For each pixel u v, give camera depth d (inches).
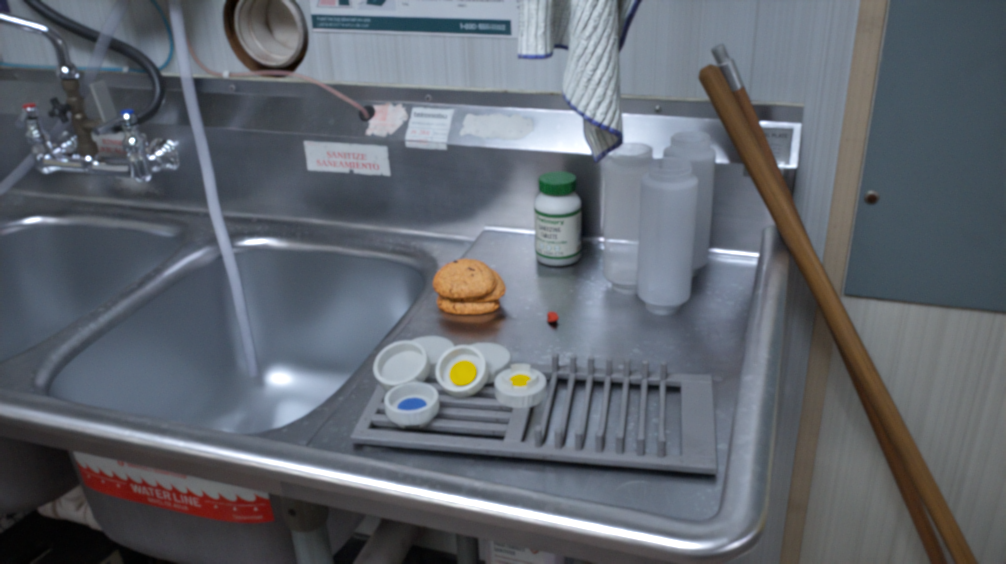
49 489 49.00
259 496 40.11
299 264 57.12
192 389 55.52
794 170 46.21
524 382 36.77
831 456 55.48
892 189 46.67
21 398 35.77
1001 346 48.83
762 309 39.81
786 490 57.72
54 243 62.94
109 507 43.79
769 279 42.36
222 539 41.90
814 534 58.57
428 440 34.57
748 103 44.28
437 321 43.98
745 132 43.75
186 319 54.33
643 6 46.86
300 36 54.67
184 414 54.86
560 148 50.06
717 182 47.85
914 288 48.67
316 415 38.74
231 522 41.14
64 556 63.26
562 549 30.70
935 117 44.41
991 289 47.34
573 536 28.20
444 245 54.28
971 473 52.88
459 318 44.16
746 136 43.78
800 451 55.82
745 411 33.02
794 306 51.74
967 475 53.03
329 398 40.06
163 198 61.22
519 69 50.67
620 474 32.99
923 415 52.20
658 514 28.41
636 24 47.40
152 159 57.65
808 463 56.03
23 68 62.23
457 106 52.68
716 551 27.04
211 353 56.89
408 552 71.77
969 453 52.34
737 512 28.14
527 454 33.74
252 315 58.74
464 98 52.34
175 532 42.81
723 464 33.26
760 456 30.64
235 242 56.75
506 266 49.24
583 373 38.39
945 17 42.27
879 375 46.81
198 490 40.51
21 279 62.74
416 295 54.11
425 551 71.20
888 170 46.30
